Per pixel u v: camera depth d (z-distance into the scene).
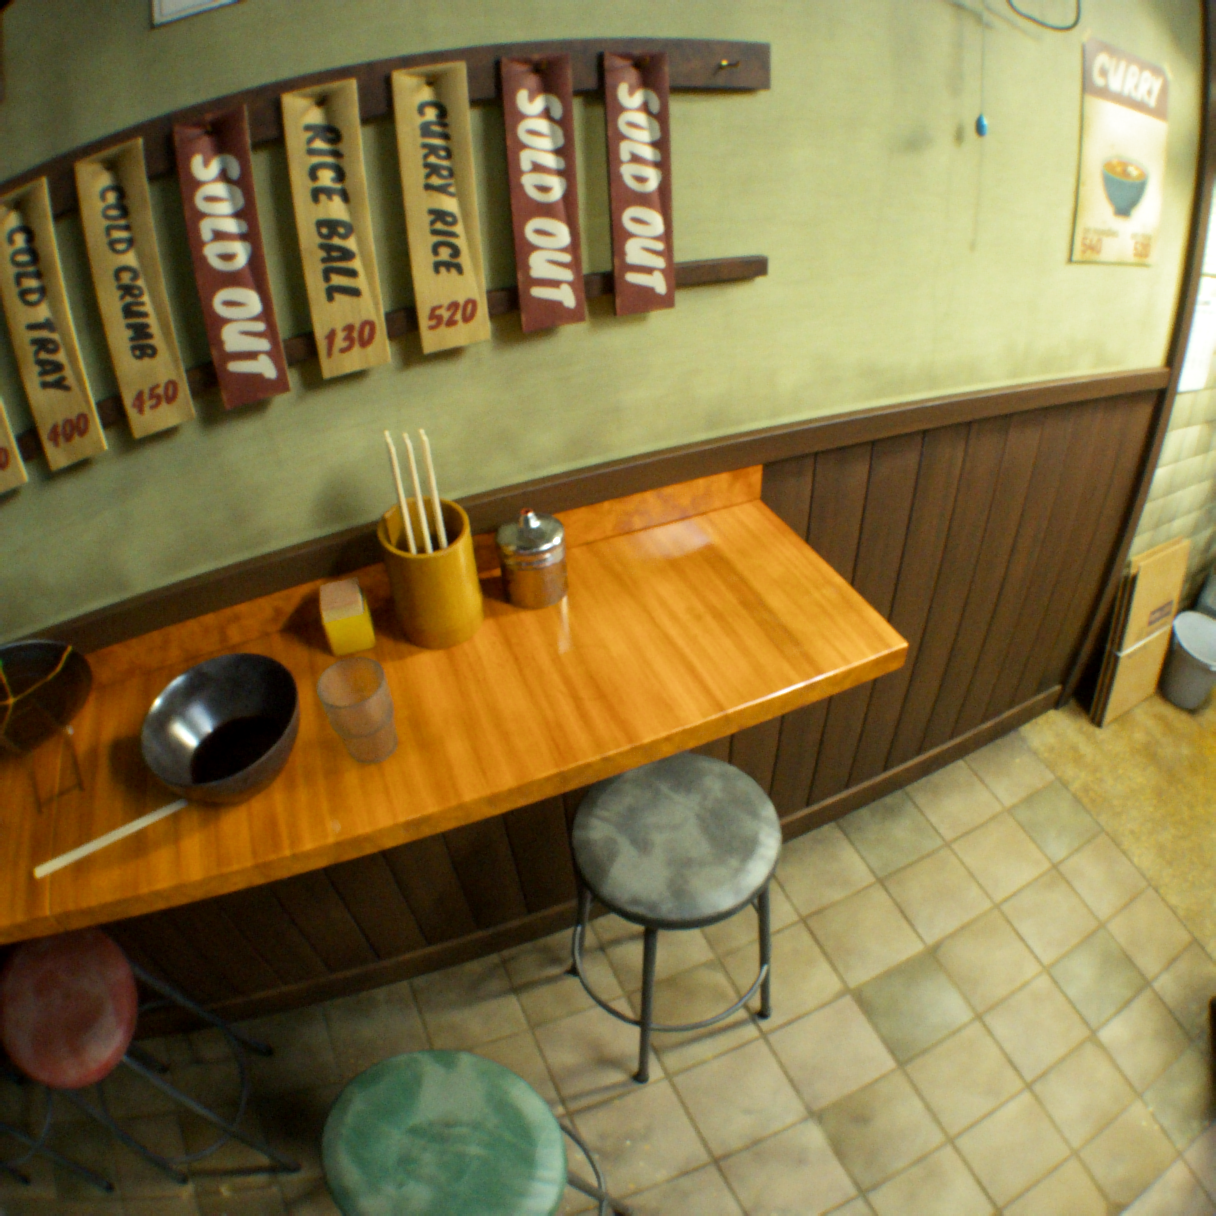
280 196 0.613
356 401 0.778
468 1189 0.658
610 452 0.947
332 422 0.780
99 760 0.718
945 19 0.719
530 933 1.508
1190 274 1.162
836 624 0.864
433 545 0.870
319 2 0.501
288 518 0.821
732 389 0.962
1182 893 1.456
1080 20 0.759
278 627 0.876
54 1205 0.872
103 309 0.569
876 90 0.765
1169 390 1.340
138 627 0.786
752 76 0.695
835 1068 1.280
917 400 1.092
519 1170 0.680
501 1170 0.679
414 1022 1.377
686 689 0.795
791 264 0.882
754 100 0.731
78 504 0.689
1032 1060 1.224
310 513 0.830
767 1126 1.198
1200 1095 1.047
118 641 0.783
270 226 0.627
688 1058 1.321
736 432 1.004
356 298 0.684
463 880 1.334
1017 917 1.493
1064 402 1.215
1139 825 1.632
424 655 0.844
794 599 0.899
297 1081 1.249
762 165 0.786
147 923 1.085
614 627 0.871
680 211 0.790
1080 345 1.175
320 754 0.735
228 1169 1.066
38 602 0.722
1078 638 1.811
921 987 1.396
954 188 0.892
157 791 0.690
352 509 0.850
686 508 1.024
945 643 1.516
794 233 0.857
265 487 0.787
